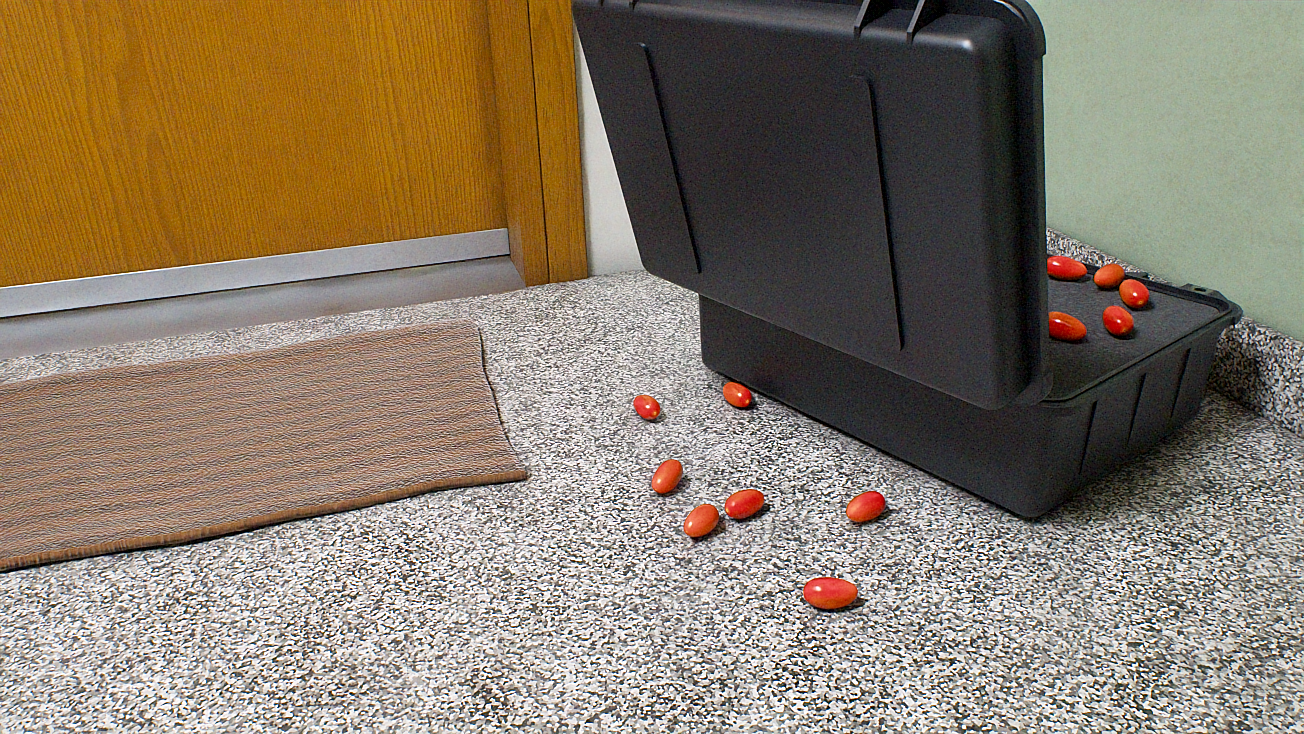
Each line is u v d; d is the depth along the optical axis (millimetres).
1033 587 828
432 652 782
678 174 956
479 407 1117
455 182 1508
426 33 1416
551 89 1368
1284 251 1022
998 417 886
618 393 1159
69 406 1162
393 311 1401
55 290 1410
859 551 878
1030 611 802
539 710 724
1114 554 864
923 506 936
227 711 735
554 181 1418
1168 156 1145
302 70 1391
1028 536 890
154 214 1410
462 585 855
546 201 1426
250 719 727
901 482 973
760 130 833
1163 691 723
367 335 1302
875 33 694
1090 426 893
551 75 1360
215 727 722
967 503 938
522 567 874
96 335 1355
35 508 972
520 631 800
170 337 1346
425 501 972
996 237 713
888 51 690
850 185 786
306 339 1325
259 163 1422
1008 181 699
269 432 1091
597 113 1408
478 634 799
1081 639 772
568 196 1432
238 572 882
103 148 1361
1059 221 1335
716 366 1176
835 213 816
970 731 695
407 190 1493
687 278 1041
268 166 1427
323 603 840
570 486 986
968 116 667
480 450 1035
